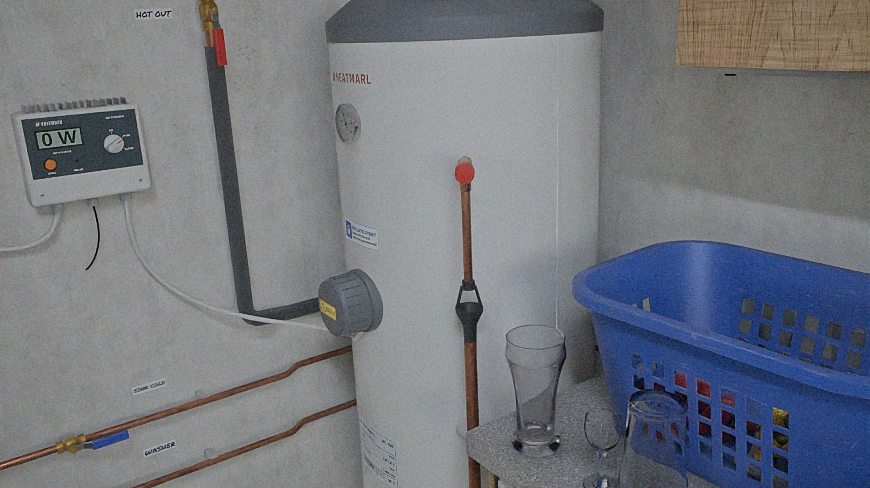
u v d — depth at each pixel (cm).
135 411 156.6
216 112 146.6
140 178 141.1
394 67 122.1
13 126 130.2
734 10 98.4
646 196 157.8
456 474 141.3
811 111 125.1
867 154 119.1
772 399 87.8
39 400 145.1
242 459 174.0
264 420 175.1
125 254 148.6
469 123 121.7
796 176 129.6
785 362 82.7
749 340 120.9
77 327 146.3
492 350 133.5
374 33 122.2
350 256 144.3
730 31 99.5
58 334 144.5
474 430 116.4
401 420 142.8
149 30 142.3
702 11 102.3
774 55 95.2
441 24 117.3
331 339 181.2
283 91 160.5
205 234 157.3
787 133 129.4
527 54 120.2
